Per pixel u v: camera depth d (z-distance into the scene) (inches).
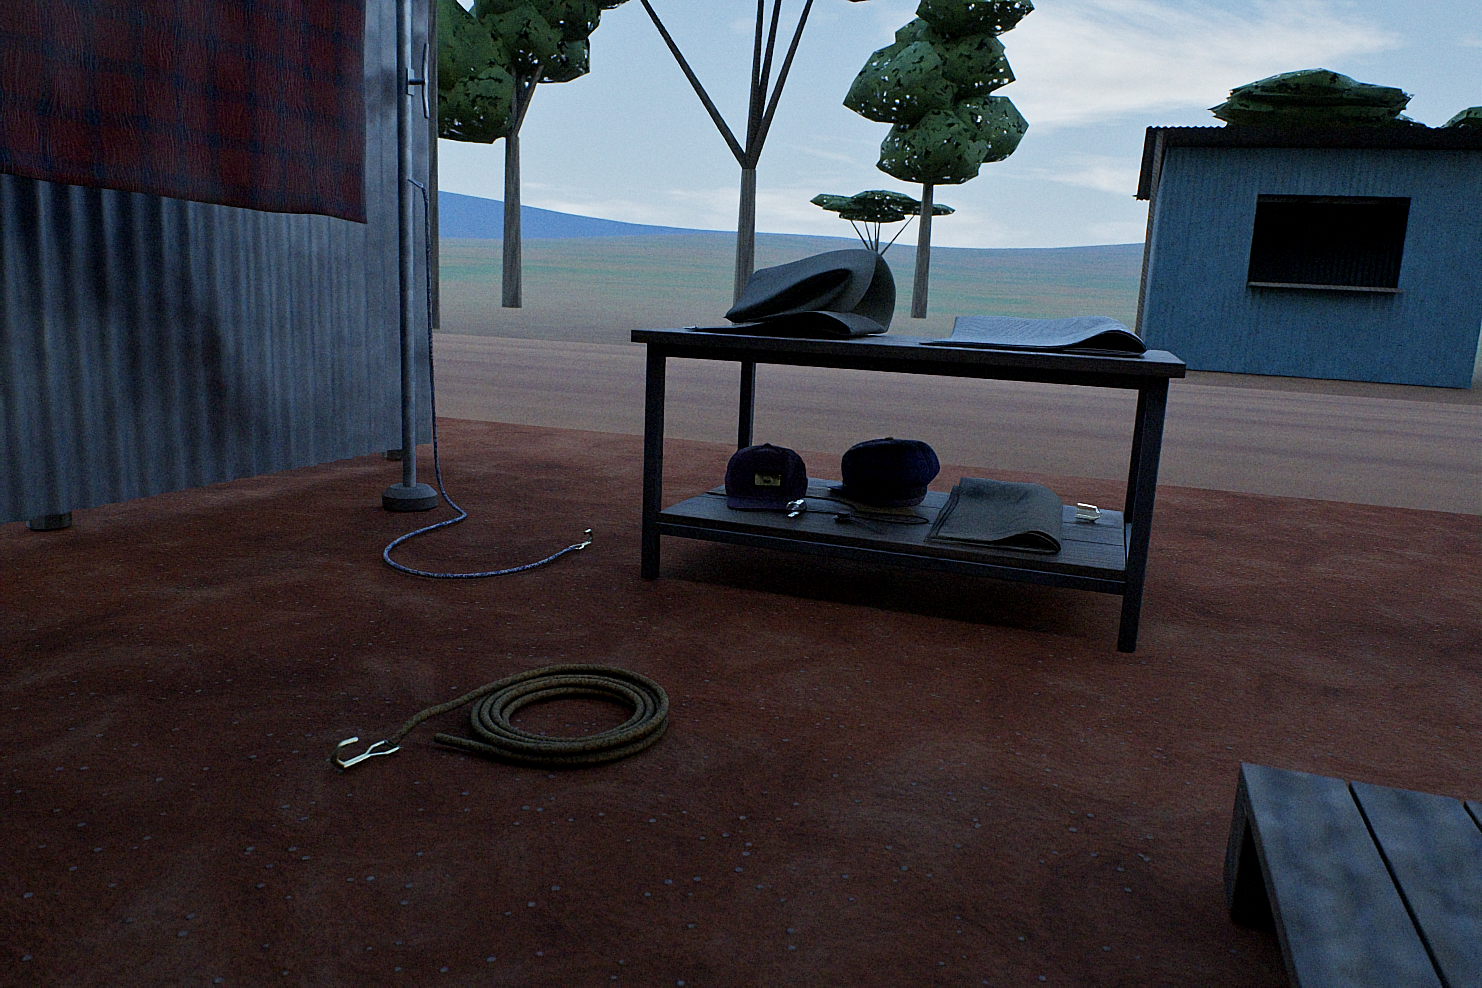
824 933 36.49
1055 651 68.16
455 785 46.09
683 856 41.15
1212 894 39.91
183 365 96.43
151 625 64.85
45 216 81.72
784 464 84.23
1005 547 71.86
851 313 83.33
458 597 73.97
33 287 81.50
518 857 40.48
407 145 95.69
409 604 71.80
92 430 87.74
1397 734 56.43
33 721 50.12
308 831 41.54
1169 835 44.42
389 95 118.63
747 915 37.37
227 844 40.22
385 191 120.39
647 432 78.13
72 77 63.31
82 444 87.03
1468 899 30.57
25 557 78.57
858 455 84.84
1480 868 32.39
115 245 88.29
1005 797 47.36
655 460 78.29
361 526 93.93
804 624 71.53
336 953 34.01
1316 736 55.76
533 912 36.91
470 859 40.15
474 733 51.58
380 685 57.11
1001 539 72.24
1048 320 84.75
